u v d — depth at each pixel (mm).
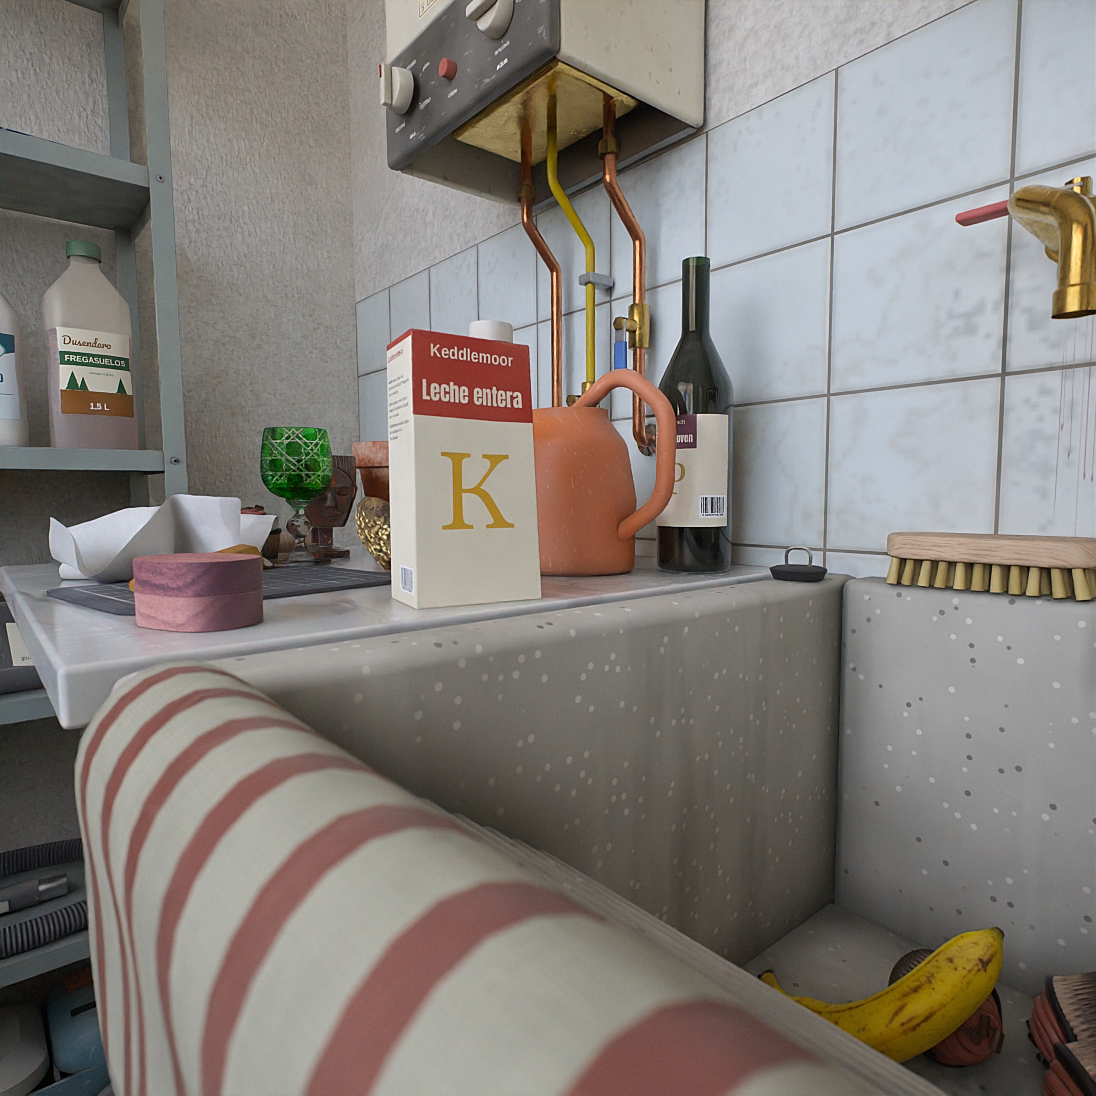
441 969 101
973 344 586
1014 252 560
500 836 366
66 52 1133
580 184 908
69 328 962
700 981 106
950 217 594
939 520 615
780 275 718
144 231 1217
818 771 628
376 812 146
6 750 1138
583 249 935
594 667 444
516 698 406
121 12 1129
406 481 486
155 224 963
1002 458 575
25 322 1121
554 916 111
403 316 1313
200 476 1296
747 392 756
